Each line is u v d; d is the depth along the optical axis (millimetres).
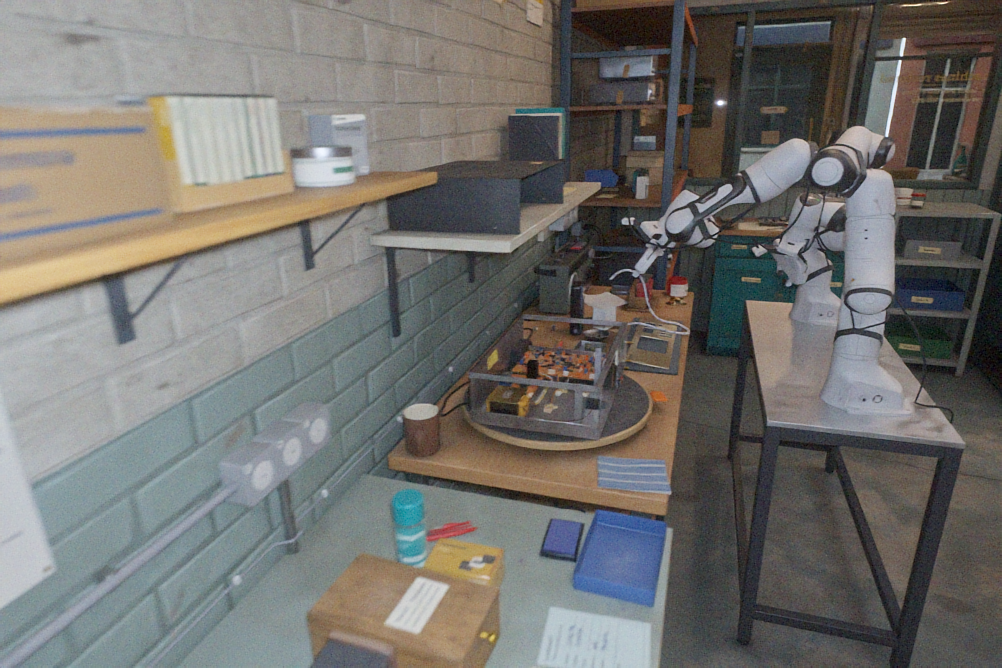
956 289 3763
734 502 2411
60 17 641
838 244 2253
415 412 1403
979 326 3886
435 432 1359
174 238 521
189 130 631
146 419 788
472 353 1910
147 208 530
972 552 2291
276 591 988
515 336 1678
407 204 1273
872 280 1555
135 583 792
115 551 760
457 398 1637
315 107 1064
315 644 845
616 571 1013
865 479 2744
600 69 2593
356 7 1148
